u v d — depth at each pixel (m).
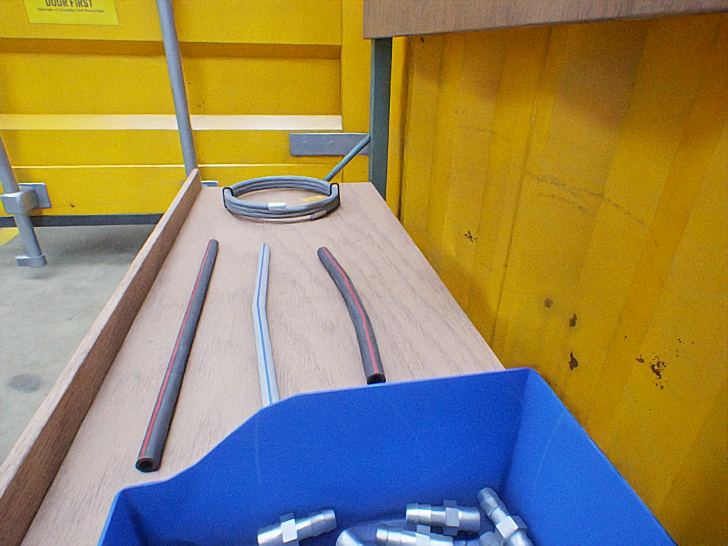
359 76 1.169
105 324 0.428
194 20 1.072
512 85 0.617
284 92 1.199
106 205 1.247
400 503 0.292
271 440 0.244
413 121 0.979
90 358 0.391
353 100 1.195
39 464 0.304
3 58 1.089
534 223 0.528
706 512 0.338
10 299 1.150
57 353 0.954
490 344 0.657
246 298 0.556
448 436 0.270
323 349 0.465
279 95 1.201
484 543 0.267
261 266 0.602
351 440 0.256
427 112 0.941
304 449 0.252
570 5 0.283
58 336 1.009
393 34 0.701
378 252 0.689
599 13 0.258
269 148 1.231
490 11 0.386
